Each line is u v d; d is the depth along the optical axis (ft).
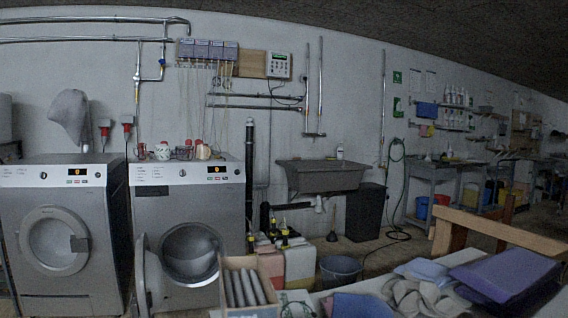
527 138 16.222
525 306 2.267
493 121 14.300
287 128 9.705
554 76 11.773
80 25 6.932
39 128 6.852
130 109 7.826
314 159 10.214
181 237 7.138
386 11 7.741
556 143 18.862
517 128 15.480
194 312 5.842
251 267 2.215
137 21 7.548
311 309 2.411
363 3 7.356
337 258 7.153
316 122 10.075
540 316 2.199
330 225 10.804
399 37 10.046
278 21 9.137
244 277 2.015
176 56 7.976
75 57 7.017
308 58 9.572
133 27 7.532
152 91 8.001
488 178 14.670
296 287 6.786
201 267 6.855
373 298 2.672
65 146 7.214
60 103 5.689
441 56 11.944
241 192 5.930
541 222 11.401
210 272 6.081
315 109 10.003
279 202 9.914
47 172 4.554
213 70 8.588
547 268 2.595
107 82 7.475
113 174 5.676
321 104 10.067
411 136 11.838
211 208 5.736
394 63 11.085
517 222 11.681
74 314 4.842
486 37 8.530
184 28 8.092
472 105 13.338
